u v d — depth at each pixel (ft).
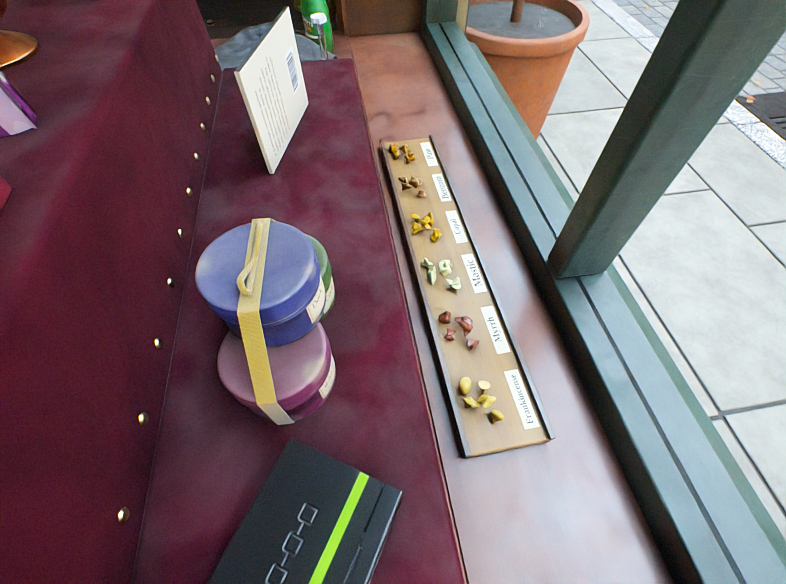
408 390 0.930
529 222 1.685
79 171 0.755
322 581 0.644
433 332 1.442
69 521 0.614
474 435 1.249
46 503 0.578
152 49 1.142
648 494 1.127
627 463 1.204
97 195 0.797
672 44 0.850
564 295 1.466
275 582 0.643
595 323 1.396
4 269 0.597
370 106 2.426
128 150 0.936
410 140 2.156
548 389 1.377
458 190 1.978
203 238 1.213
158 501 0.797
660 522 1.093
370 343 1.002
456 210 1.839
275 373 0.794
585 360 1.358
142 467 0.815
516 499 1.180
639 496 1.169
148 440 0.849
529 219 1.695
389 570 0.730
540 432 1.254
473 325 1.481
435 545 0.753
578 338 1.383
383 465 0.835
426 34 2.871
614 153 1.081
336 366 0.966
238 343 0.833
